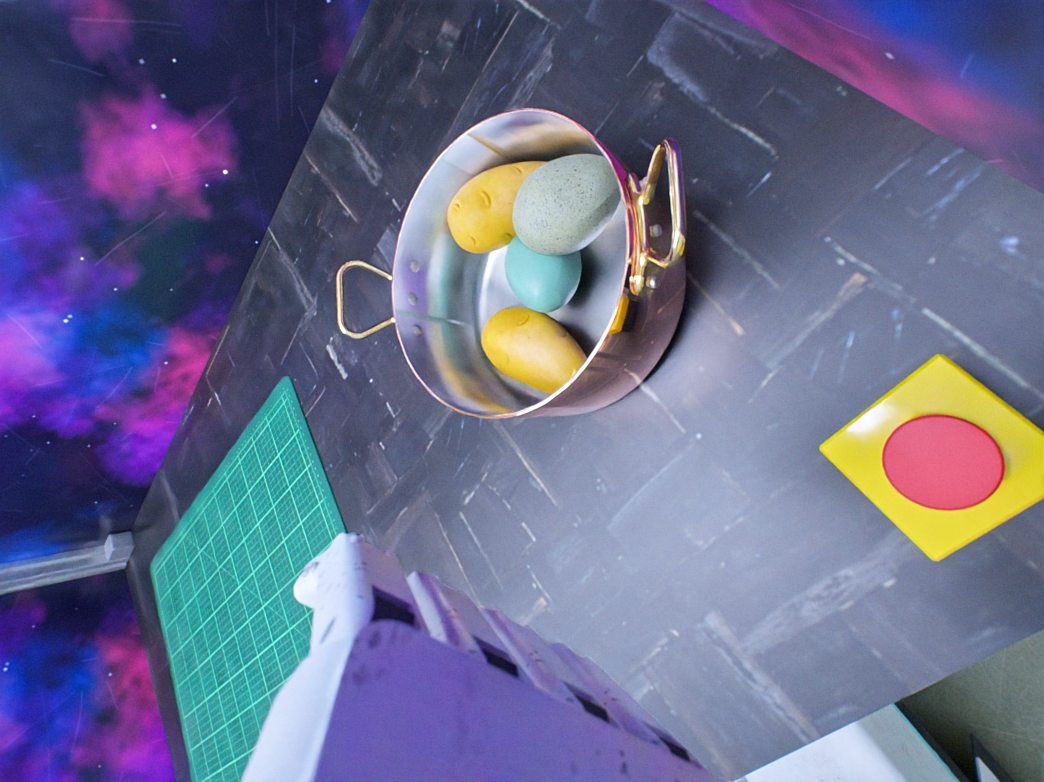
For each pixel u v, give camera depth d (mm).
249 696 717
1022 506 216
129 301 688
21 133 506
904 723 643
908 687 280
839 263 304
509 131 355
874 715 612
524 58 451
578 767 61
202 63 544
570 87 421
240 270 745
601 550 395
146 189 602
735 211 341
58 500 871
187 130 581
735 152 342
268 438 702
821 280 310
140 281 677
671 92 369
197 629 825
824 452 260
